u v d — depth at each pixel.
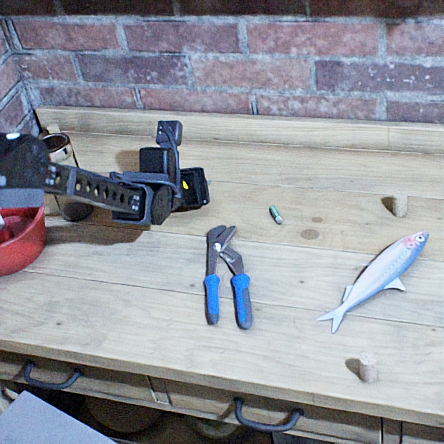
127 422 1.743
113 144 1.590
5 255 1.273
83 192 0.961
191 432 1.801
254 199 1.377
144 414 1.747
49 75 1.584
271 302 1.177
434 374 1.029
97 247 1.343
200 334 1.149
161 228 1.355
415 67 1.307
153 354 1.134
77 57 1.529
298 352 1.094
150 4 1.383
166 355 1.128
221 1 1.332
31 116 1.668
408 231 1.251
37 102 1.653
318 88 1.398
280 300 1.177
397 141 1.401
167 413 1.872
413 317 1.110
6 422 1.060
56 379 1.321
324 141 1.454
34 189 0.801
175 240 1.324
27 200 0.790
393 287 1.161
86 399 1.775
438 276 1.164
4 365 1.345
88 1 1.420
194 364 1.107
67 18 1.467
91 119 1.606
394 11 1.247
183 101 1.521
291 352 1.096
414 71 1.312
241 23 1.354
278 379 1.063
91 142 1.609
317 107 1.428
